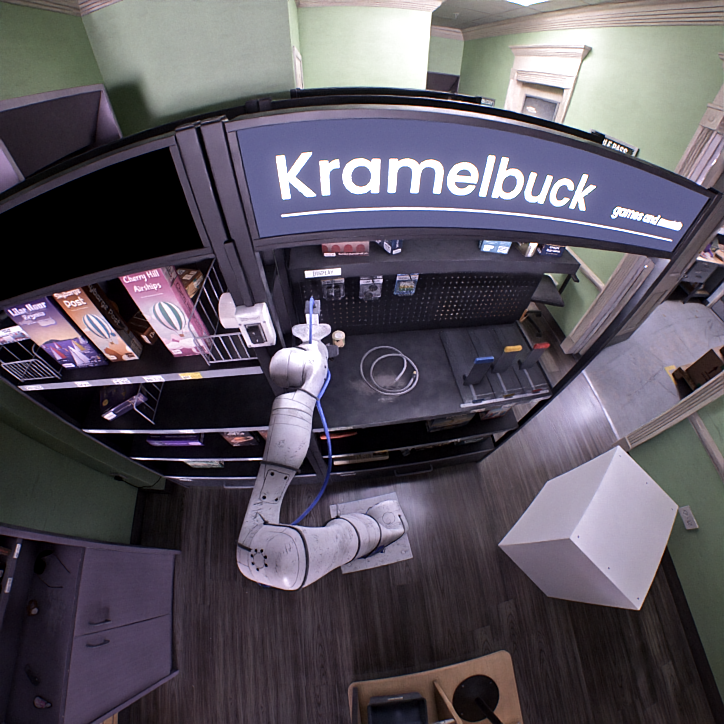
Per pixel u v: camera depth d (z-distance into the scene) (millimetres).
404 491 1671
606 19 923
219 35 1053
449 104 530
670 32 653
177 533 1448
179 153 266
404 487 1687
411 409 988
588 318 1999
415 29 1742
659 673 706
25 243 289
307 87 2158
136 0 761
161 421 894
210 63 1177
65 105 664
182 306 533
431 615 1193
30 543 641
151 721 704
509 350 946
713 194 308
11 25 433
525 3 1231
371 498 1638
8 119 454
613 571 723
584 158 303
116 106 1207
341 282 920
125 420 887
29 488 747
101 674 536
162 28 929
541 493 1548
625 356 2295
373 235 404
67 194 260
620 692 709
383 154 311
